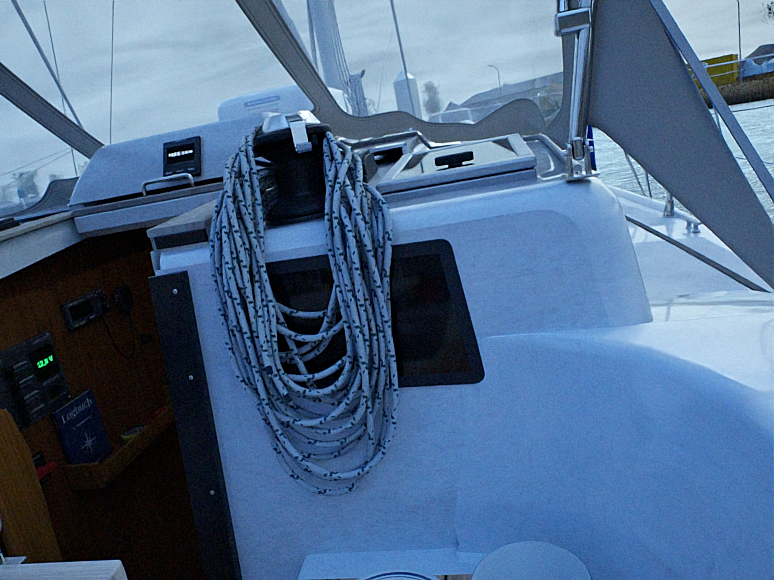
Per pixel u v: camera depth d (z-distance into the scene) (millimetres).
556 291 795
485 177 919
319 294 874
